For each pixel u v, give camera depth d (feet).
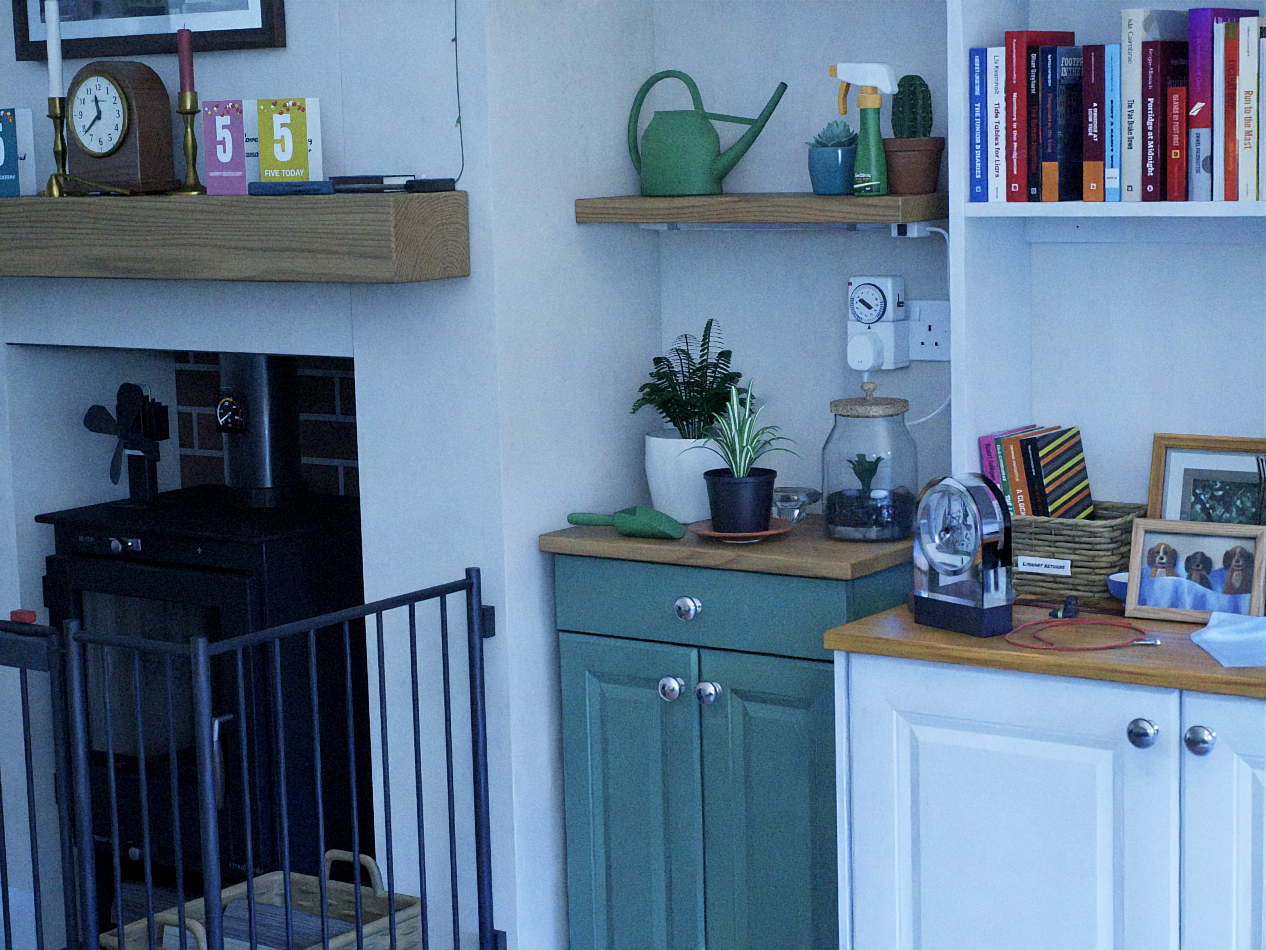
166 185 12.486
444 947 12.386
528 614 12.016
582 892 12.120
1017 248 11.428
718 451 12.010
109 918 13.817
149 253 12.168
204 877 10.530
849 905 10.617
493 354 11.727
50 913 14.174
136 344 13.076
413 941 11.825
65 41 12.975
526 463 11.935
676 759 11.694
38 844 14.073
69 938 11.090
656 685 11.726
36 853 11.177
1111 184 10.637
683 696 11.624
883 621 10.596
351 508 13.239
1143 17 10.494
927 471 12.001
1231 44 10.248
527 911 12.147
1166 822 9.704
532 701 12.082
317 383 14.075
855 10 11.901
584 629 11.905
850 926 10.634
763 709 11.399
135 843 13.334
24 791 14.047
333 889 12.233
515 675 11.962
